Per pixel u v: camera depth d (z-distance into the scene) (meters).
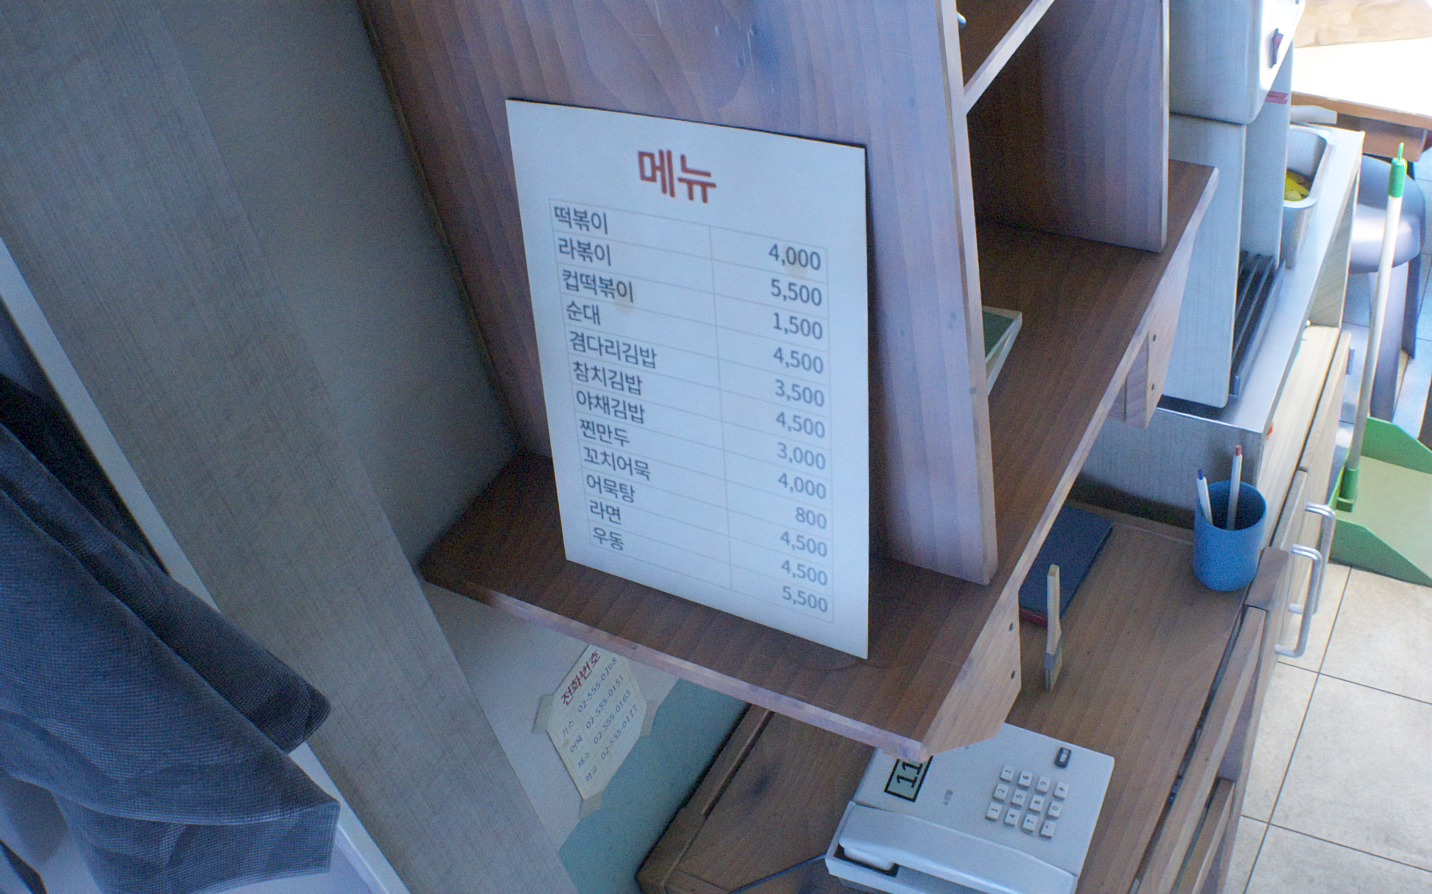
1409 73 2.063
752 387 0.728
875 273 0.677
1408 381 2.562
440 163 0.788
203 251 0.586
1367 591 2.218
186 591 0.564
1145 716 1.293
